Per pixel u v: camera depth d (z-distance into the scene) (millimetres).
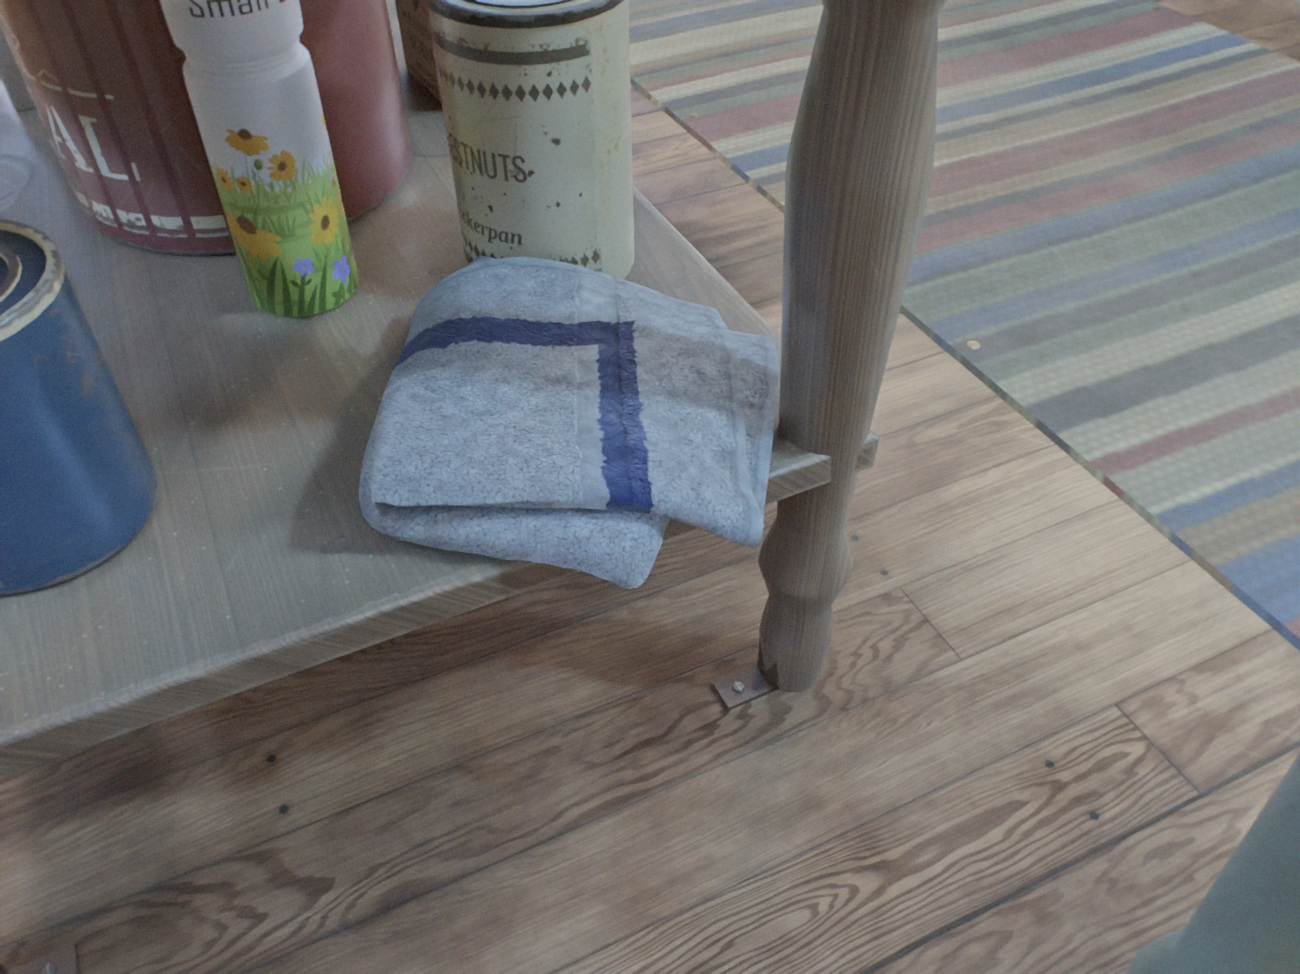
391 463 446
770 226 1050
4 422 398
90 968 533
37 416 407
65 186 713
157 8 543
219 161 535
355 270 612
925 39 376
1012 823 583
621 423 469
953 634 678
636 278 621
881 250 423
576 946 538
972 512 757
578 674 660
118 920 551
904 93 383
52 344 404
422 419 472
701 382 503
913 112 389
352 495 491
